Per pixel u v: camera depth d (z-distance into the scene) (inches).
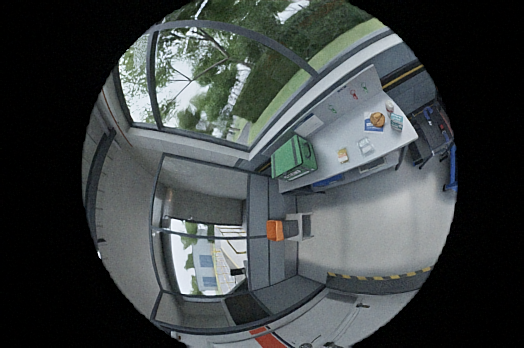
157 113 20.61
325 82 16.78
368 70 8.01
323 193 56.19
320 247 50.20
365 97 14.68
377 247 23.47
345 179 37.34
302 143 27.77
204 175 69.23
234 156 47.07
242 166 57.45
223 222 153.14
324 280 37.92
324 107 21.12
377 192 31.67
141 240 35.64
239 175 70.04
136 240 28.25
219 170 61.52
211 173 65.86
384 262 16.54
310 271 48.60
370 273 19.47
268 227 53.82
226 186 97.50
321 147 28.25
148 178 61.56
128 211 27.37
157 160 42.94
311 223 61.09
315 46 65.52
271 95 156.98
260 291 37.23
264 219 58.46
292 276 52.74
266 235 55.03
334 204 51.06
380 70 6.57
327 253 44.94
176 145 34.48
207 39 49.60
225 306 26.88
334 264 38.42
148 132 24.40
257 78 128.12
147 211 57.63
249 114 203.07
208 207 147.82
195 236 35.67
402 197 19.77
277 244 57.09
